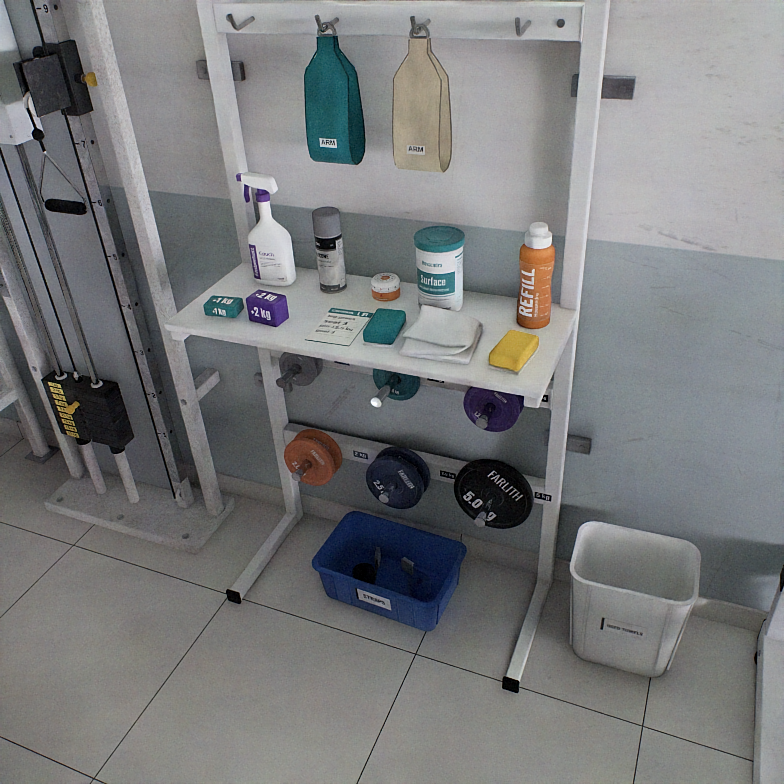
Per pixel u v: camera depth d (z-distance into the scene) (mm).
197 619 2225
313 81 1582
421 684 2012
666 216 1586
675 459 1901
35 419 2814
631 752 1832
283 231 1828
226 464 2606
